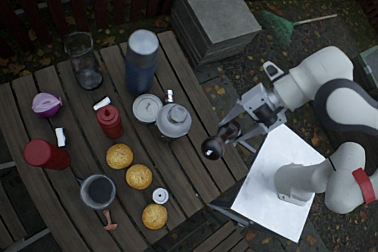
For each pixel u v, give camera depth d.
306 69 0.467
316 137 2.081
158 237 0.553
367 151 1.929
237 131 0.558
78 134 0.498
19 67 0.851
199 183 0.672
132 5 1.142
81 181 0.428
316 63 0.460
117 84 0.595
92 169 0.500
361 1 3.639
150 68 0.494
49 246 0.763
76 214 0.444
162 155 0.628
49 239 0.774
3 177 0.710
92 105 0.516
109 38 1.214
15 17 0.647
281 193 0.902
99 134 0.533
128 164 0.548
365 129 0.382
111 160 0.513
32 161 0.290
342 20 3.119
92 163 0.504
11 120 0.393
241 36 1.439
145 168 0.567
